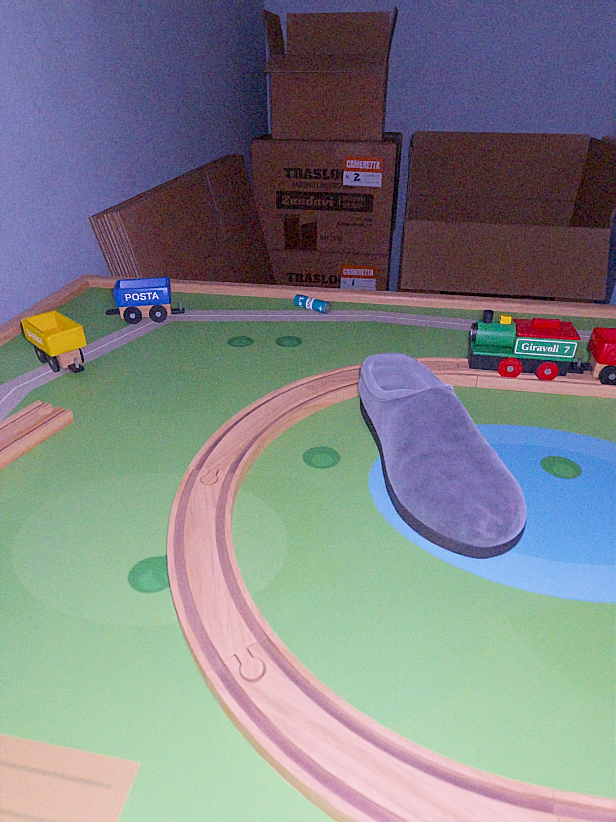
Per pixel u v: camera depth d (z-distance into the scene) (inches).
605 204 57.47
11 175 26.16
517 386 20.92
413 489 14.46
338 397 20.16
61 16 28.62
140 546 14.20
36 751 9.89
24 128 26.72
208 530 14.02
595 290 55.57
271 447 17.91
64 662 11.40
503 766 9.66
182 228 40.22
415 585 13.10
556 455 17.48
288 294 29.44
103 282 31.00
